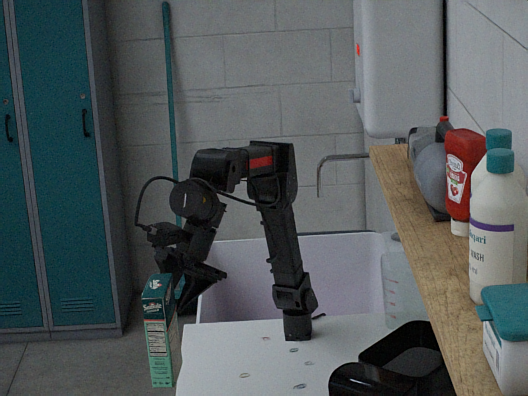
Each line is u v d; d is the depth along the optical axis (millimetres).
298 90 4559
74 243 4262
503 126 1904
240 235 4769
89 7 3984
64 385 4050
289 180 2092
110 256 4288
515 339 1236
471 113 2194
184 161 4641
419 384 1863
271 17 4447
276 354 2247
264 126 4605
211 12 4427
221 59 4497
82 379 4091
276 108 4581
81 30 3974
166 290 1805
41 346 4370
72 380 4086
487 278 1487
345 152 4662
